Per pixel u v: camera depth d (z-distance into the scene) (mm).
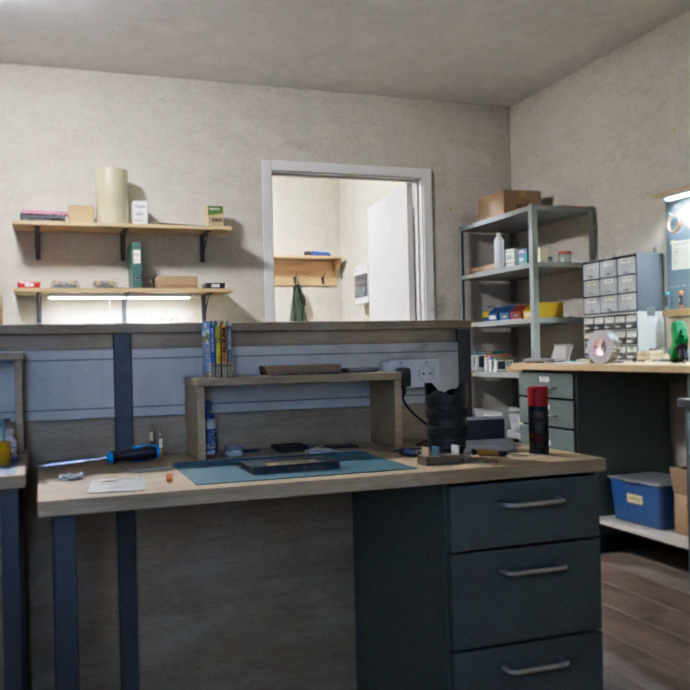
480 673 1656
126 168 4715
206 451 1963
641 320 4154
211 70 4699
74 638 1432
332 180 7472
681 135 4069
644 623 2998
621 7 3954
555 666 1668
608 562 3853
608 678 2510
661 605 3201
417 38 4288
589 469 1740
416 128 5314
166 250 4786
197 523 2049
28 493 1921
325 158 5109
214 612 2061
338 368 1998
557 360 4345
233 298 4912
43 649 1929
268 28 4111
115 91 4699
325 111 5112
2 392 1893
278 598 2115
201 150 4857
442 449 1777
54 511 1390
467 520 1649
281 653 2117
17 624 1499
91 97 4655
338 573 2169
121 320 4699
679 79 4073
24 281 4531
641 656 2682
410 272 5431
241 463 1693
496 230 5324
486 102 5432
